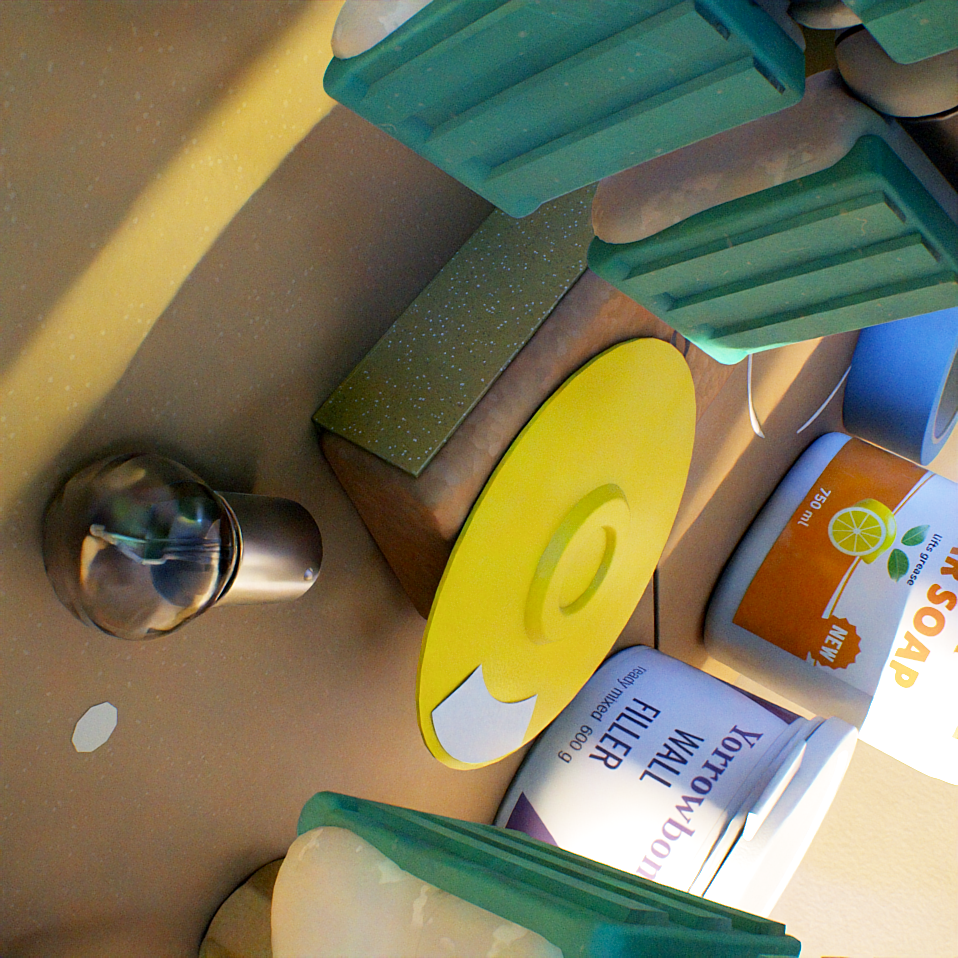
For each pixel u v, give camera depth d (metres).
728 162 0.075
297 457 0.170
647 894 0.056
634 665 0.317
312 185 0.147
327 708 0.208
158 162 0.125
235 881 0.207
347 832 0.062
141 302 0.132
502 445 0.162
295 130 0.140
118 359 0.133
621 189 0.082
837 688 0.353
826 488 0.384
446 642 0.170
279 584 0.151
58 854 0.161
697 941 0.050
